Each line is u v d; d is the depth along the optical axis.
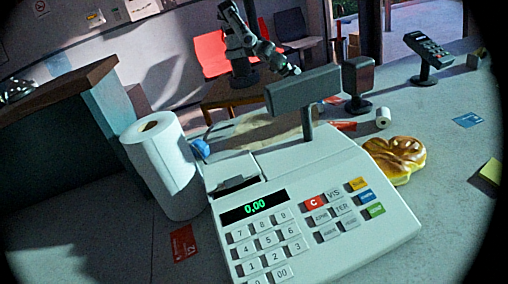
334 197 0.398
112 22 2.548
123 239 0.538
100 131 0.726
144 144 0.426
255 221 0.393
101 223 0.603
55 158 0.723
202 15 2.782
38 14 2.256
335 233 0.363
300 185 0.424
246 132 0.804
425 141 0.546
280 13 2.897
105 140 0.744
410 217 0.361
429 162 0.490
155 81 3.002
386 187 0.398
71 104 0.663
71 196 0.751
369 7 2.169
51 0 2.241
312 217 0.384
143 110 1.751
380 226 0.362
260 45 0.657
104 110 0.511
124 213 0.616
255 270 0.349
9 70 2.409
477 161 0.445
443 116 0.602
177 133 0.469
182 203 0.515
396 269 0.337
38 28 2.327
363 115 0.711
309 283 0.331
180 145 0.477
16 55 2.367
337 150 0.470
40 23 2.311
